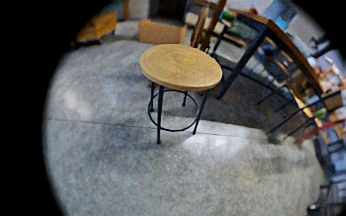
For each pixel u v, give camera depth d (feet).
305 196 2.874
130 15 4.348
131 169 1.590
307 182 3.277
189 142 2.199
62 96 1.312
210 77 0.973
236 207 1.919
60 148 1.027
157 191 1.604
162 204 1.535
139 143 1.829
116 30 3.346
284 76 6.183
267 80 5.845
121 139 1.718
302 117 6.237
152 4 4.503
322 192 3.734
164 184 1.699
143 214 1.342
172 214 1.511
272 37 1.305
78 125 1.390
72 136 1.254
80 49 2.022
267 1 3.516
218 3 1.058
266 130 3.328
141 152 1.779
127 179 1.493
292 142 3.844
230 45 6.756
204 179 1.980
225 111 2.945
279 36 1.121
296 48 1.198
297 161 3.468
